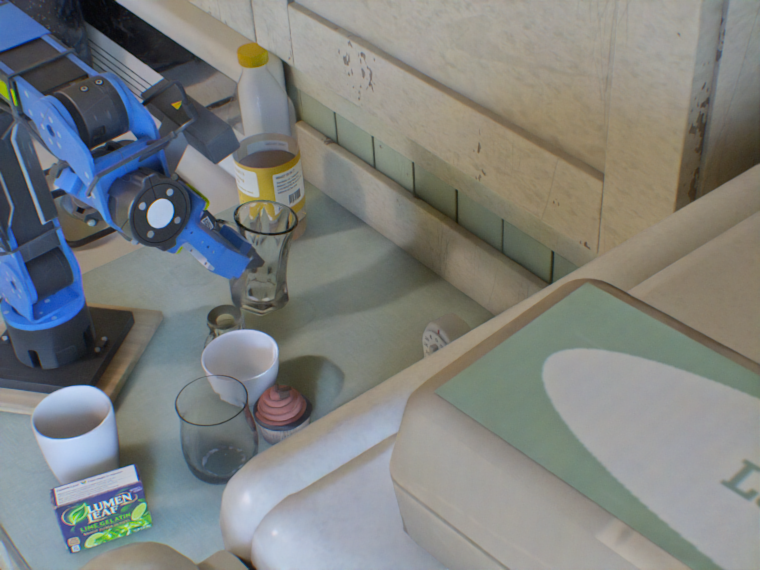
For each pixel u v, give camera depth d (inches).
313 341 56.05
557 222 29.67
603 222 28.19
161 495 48.78
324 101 62.95
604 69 26.36
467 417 14.37
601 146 27.55
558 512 13.28
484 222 55.58
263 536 17.04
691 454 13.70
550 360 15.08
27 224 49.62
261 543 17.03
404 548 16.33
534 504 13.48
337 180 64.01
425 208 58.24
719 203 22.61
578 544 13.11
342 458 17.86
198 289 59.61
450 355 19.59
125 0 71.57
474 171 31.69
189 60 67.64
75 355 53.84
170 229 39.94
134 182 38.92
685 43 23.69
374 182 60.81
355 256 61.24
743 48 24.44
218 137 40.59
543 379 14.81
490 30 29.05
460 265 57.46
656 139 25.52
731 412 14.21
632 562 12.66
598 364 14.99
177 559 16.83
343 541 16.48
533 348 15.28
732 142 25.98
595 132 27.51
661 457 13.68
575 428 14.11
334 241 62.36
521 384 14.76
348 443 18.04
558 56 27.42
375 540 16.47
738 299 20.26
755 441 13.82
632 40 24.84
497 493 13.89
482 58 29.79
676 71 24.20
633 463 13.63
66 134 38.51
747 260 21.11
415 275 59.74
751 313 19.95
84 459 46.89
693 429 14.01
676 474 13.47
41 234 50.21
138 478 45.77
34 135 40.80
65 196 69.62
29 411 52.71
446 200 57.43
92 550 46.67
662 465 13.58
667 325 15.55
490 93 30.14
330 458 17.83
